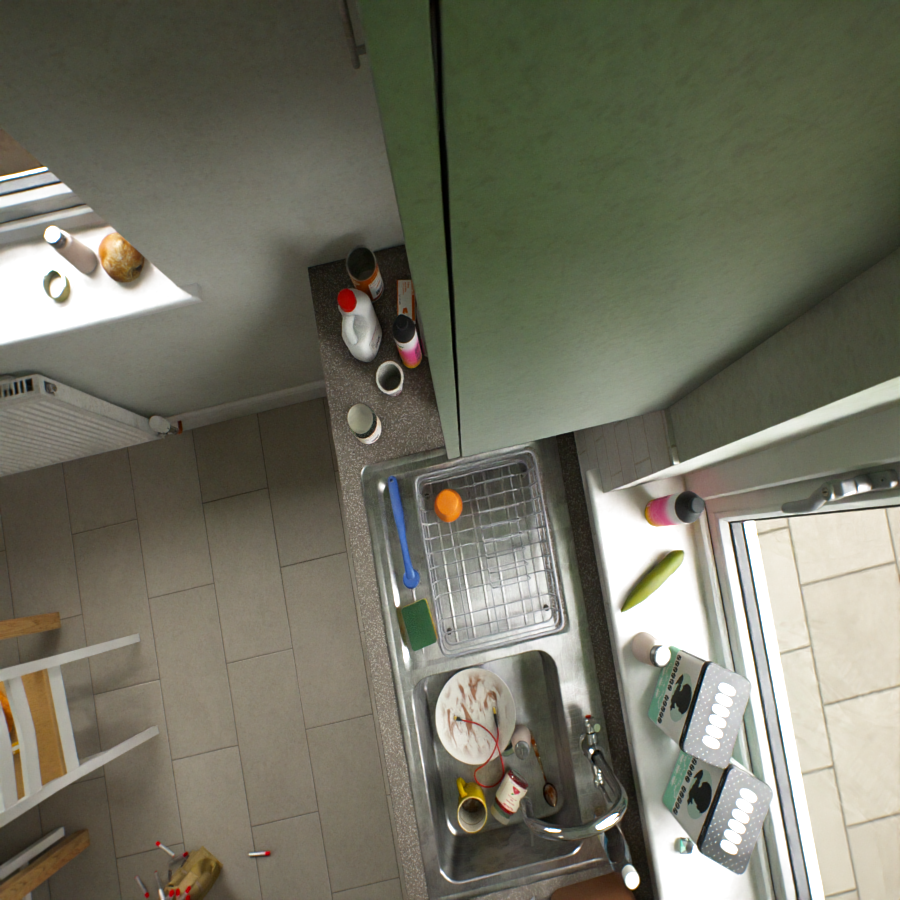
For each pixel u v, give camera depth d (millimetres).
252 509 2184
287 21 727
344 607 2165
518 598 1267
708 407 629
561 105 158
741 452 837
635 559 1117
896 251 345
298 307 1485
